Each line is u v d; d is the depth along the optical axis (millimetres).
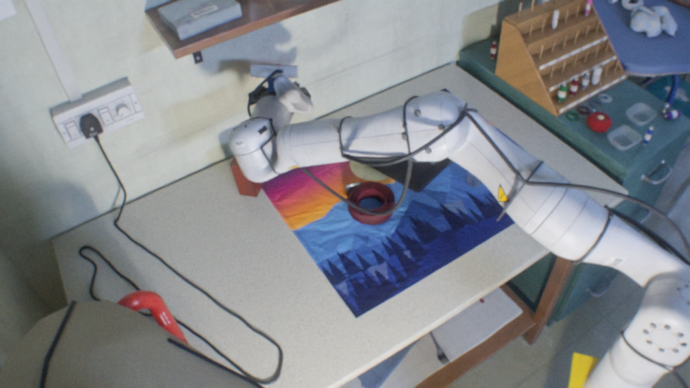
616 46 1499
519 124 1349
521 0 1581
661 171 1341
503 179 712
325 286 1047
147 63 1071
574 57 1370
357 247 1108
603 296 1806
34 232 1157
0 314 942
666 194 2114
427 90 1472
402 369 1544
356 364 927
